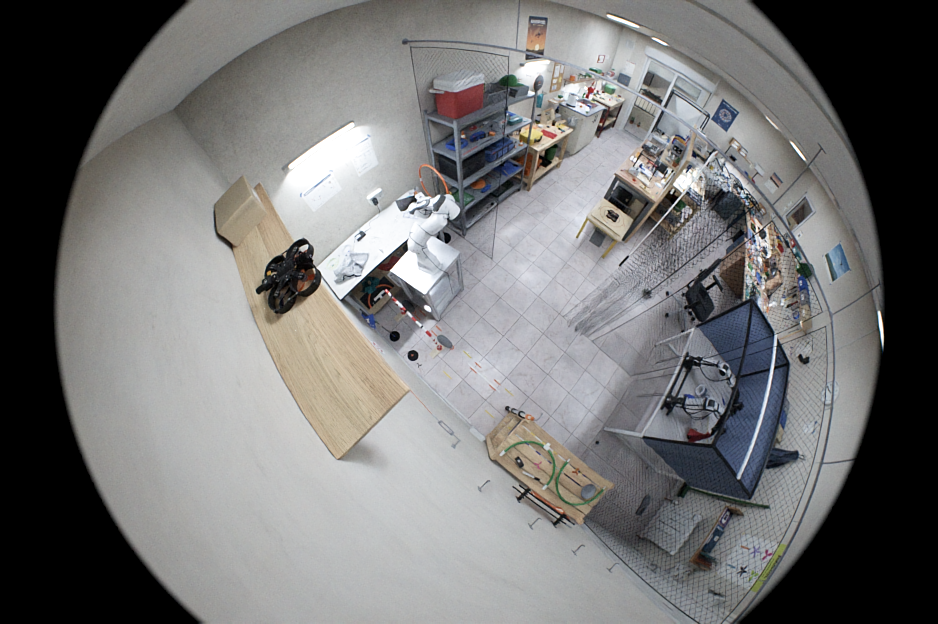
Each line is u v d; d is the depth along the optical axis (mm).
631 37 2020
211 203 505
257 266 488
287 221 1432
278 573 79
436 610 144
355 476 338
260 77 579
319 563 127
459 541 355
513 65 1777
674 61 1799
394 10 727
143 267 132
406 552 239
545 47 1750
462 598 188
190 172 394
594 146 3770
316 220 1650
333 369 394
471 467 953
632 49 2250
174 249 231
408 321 2579
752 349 1194
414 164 2048
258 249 510
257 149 898
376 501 317
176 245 241
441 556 276
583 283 2689
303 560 116
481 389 2307
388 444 566
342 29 666
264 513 132
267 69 572
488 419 2199
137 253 120
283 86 733
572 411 2186
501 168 2808
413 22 884
